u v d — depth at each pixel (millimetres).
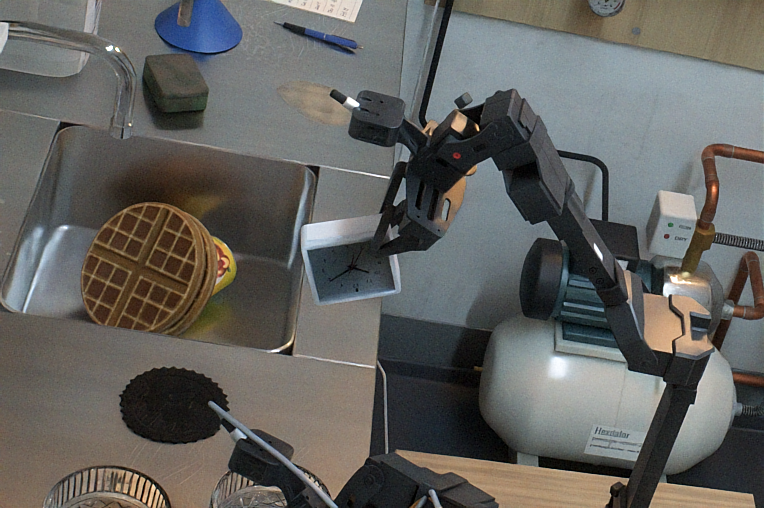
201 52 2586
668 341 1833
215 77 2544
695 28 3124
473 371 3449
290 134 2479
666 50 3144
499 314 3454
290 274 2497
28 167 2272
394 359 3418
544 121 3224
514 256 3382
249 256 2504
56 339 2037
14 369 1982
